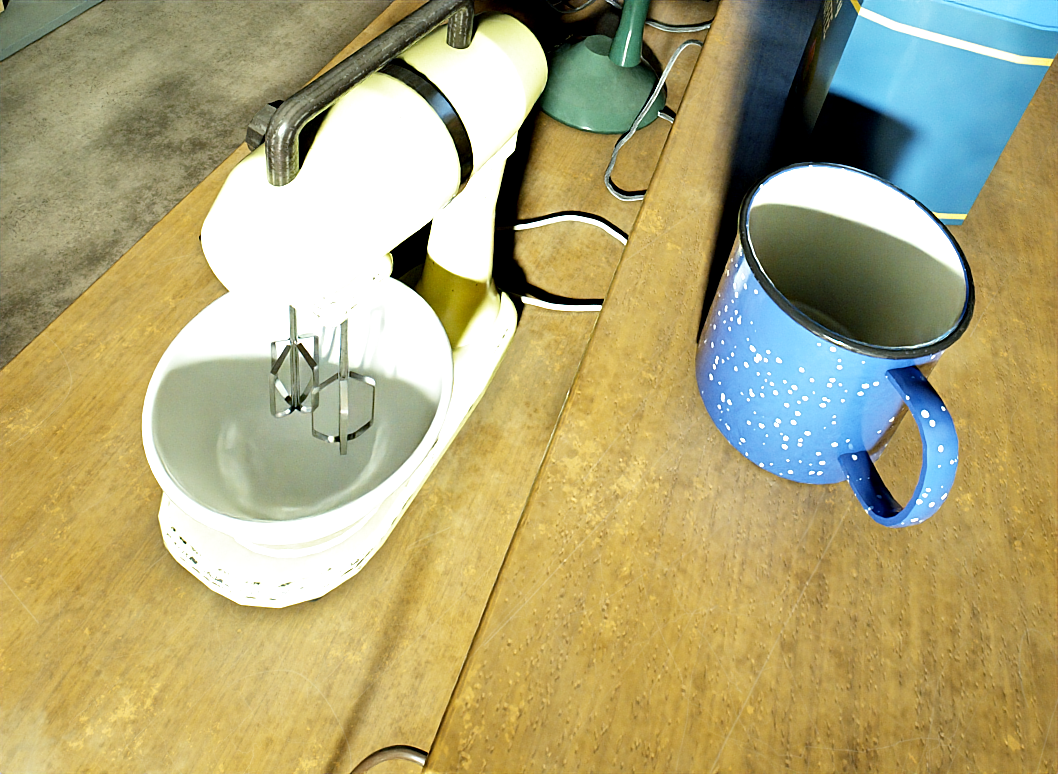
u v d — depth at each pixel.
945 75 0.390
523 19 1.247
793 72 0.525
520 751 0.229
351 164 0.490
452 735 0.229
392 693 0.569
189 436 0.596
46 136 2.021
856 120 0.411
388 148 0.508
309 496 0.614
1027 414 0.352
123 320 0.745
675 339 0.347
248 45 2.435
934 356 0.277
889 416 0.289
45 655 0.549
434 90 0.548
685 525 0.287
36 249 1.773
